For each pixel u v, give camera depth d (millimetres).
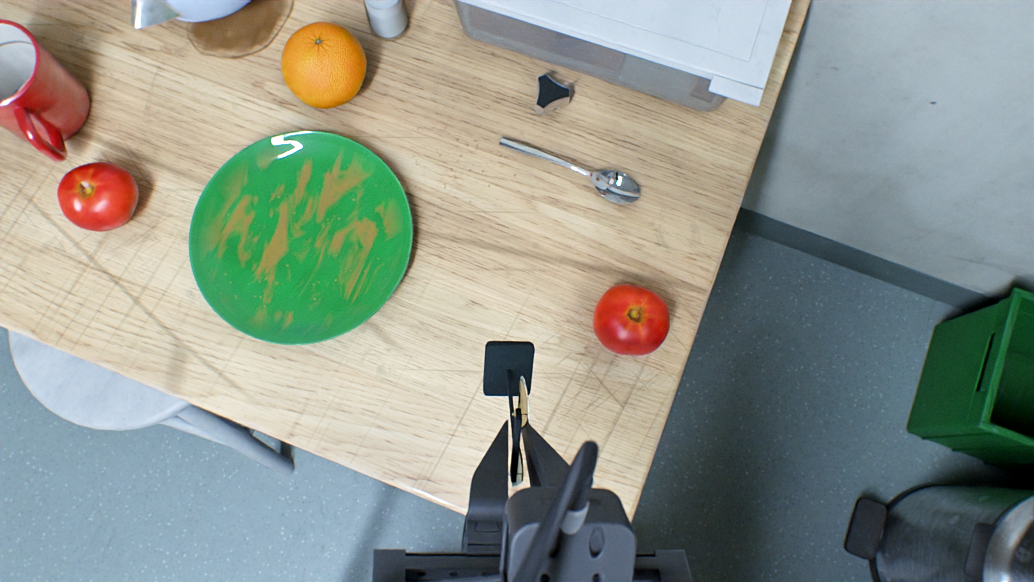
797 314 1510
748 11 702
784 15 702
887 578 1353
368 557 1422
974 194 1119
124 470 1458
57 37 823
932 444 1458
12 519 1441
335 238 769
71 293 765
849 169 1183
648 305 703
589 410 739
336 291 757
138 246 775
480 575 399
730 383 1484
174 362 751
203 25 824
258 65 815
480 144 795
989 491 1224
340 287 758
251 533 1433
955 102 945
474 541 402
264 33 822
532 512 312
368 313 740
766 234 1521
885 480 1445
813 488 1443
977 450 1371
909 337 1500
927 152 1065
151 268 770
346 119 802
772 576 1411
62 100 755
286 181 781
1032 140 957
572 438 733
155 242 776
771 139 1186
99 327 758
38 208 784
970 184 1099
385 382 745
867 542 1380
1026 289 1335
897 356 1492
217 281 753
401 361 749
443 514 1437
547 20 703
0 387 1491
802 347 1497
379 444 733
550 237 774
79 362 1051
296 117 802
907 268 1427
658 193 783
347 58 746
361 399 742
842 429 1464
